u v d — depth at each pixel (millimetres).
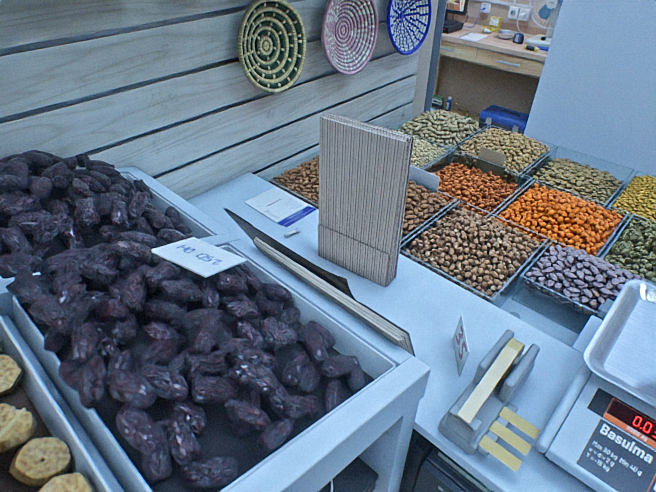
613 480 552
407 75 1648
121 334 455
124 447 405
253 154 1241
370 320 615
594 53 1427
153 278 503
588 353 606
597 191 1309
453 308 850
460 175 1346
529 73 3055
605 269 872
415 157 1367
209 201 1137
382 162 750
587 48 1434
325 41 1165
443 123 1546
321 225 915
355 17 1253
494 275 913
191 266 550
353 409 484
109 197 678
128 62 890
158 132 1004
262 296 645
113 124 921
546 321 912
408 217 1058
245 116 1164
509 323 821
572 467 572
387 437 660
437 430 656
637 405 589
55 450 395
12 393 457
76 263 508
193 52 982
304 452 422
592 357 604
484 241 971
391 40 1356
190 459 389
